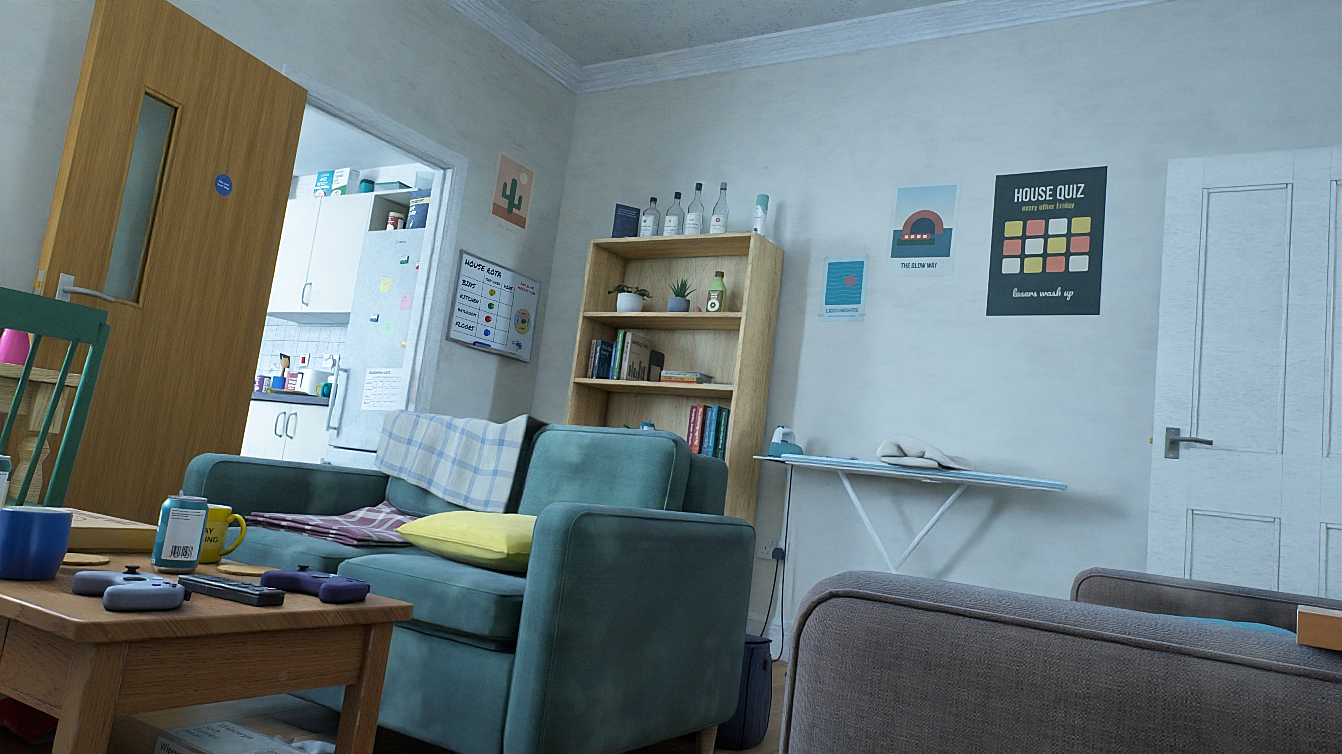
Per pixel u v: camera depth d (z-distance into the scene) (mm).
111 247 2924
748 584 2344
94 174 2854
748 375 4020
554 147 5015
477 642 1832
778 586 4026
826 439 4033
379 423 4571
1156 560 3105
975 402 3733
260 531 2275
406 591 1907
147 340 3062
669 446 2342
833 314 4120
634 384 4221
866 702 686
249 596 1234
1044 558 3498
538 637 1728
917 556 3742
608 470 2385
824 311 4145
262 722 2186
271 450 5059
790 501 4068
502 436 2553
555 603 1732
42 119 2930
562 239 5026
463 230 4465
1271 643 596
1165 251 3259
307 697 2050
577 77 5093
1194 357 3157
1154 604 1824
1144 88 3617
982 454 3682
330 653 1316
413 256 4661
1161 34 3621
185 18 3117
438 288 4327
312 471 2627
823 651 713
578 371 4432
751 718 2451
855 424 3977
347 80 3879
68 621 1027
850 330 4066
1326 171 3057
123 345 2983
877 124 4177
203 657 1158
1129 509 3382
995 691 642
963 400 3759
